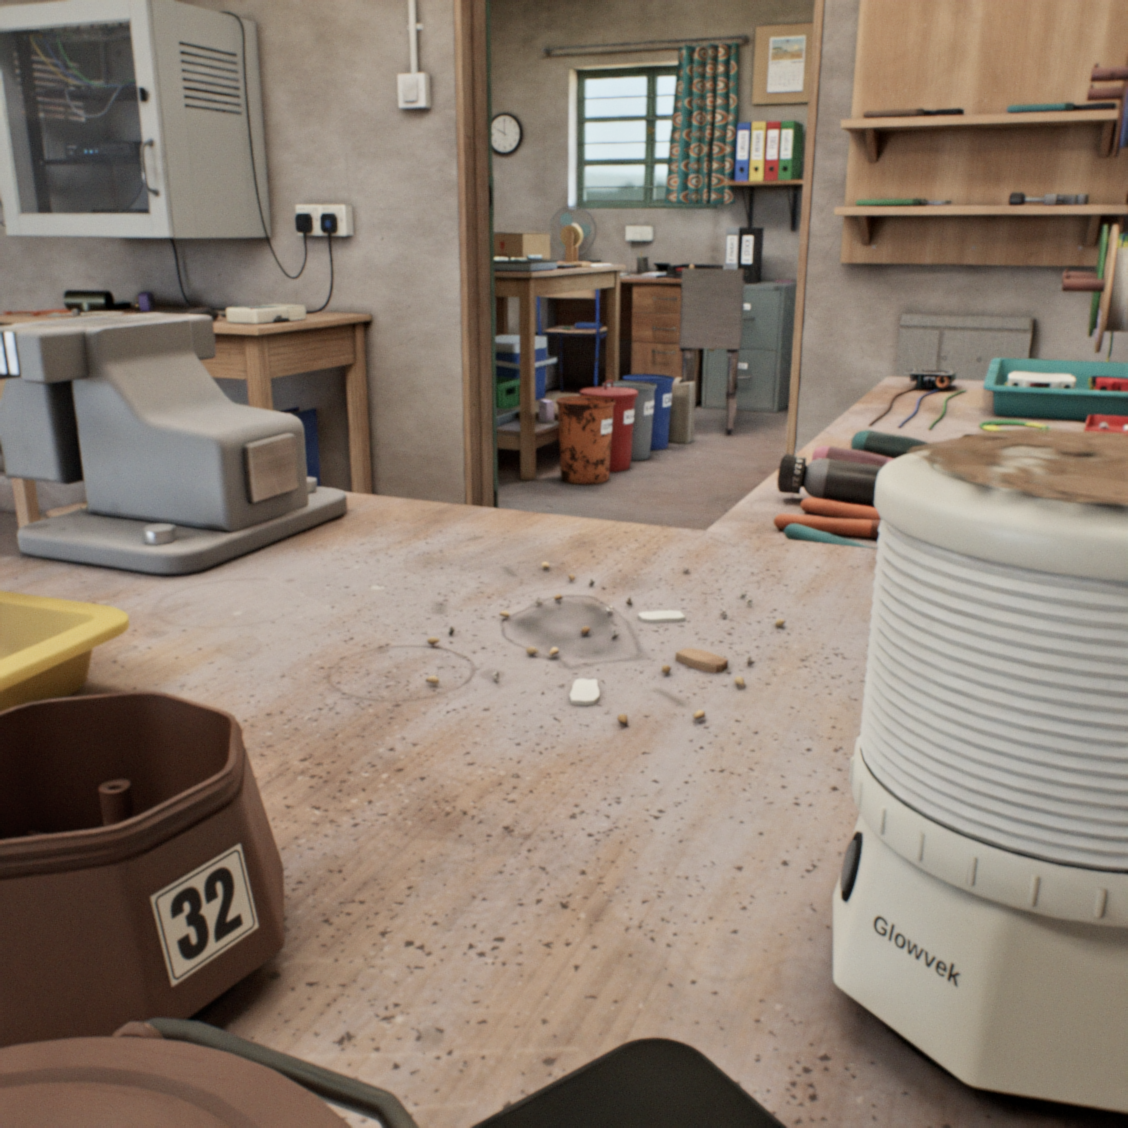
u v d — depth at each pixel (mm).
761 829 352
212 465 625
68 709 304
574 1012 270
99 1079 138
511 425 4920
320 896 316
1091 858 217
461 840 345
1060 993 227
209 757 303
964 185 2621
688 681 467
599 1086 220
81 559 621
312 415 3445
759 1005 272
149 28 2899
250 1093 136
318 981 280
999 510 211
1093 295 2195
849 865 271
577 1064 253
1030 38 2491
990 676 218
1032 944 227
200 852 256
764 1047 258
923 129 2604
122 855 241
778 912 309
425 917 306
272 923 274
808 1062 254
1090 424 1358
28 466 683
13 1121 129
